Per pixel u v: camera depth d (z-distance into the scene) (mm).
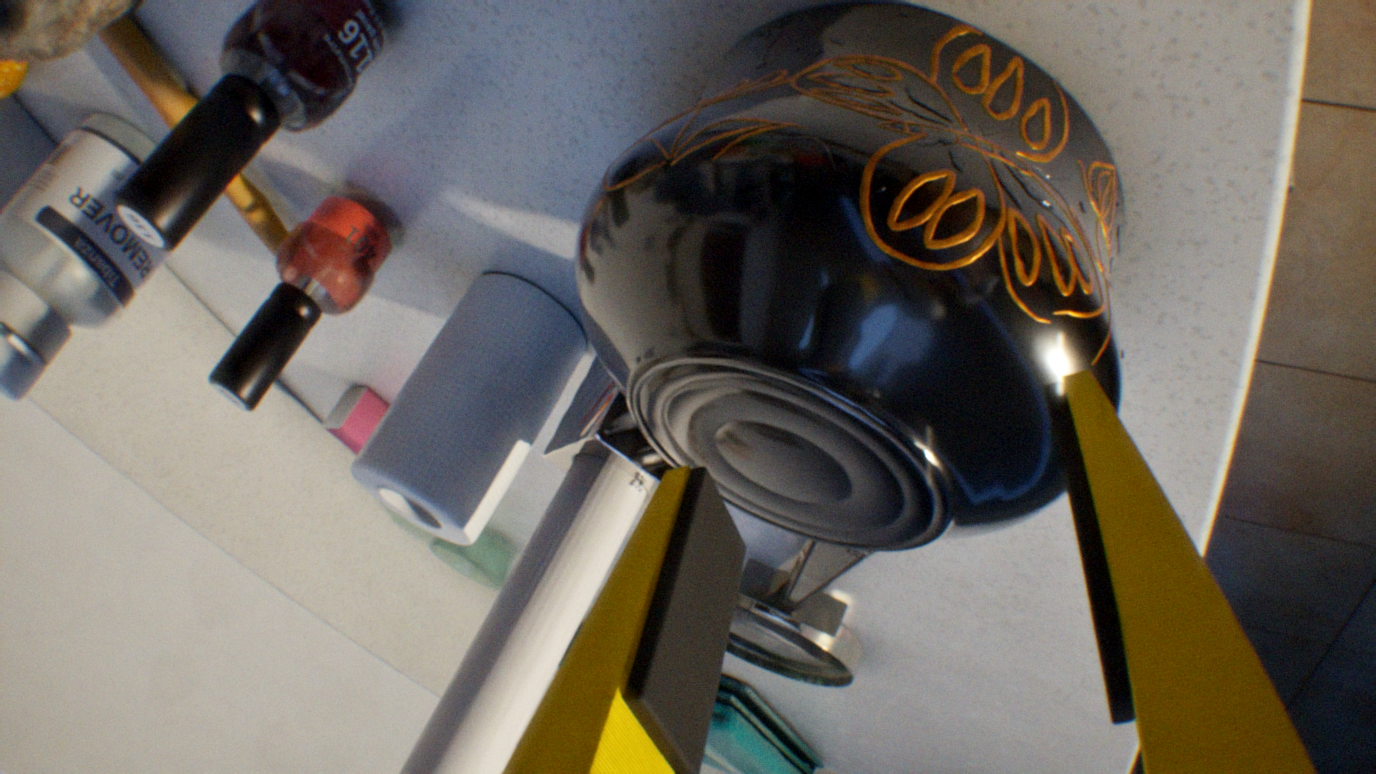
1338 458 1450
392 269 325
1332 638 1932
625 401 239
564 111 211
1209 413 193
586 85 200
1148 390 197
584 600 233
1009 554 294
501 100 217
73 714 445
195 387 478
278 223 319
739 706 627
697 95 188
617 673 79
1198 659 55
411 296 337
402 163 262
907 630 396
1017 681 391
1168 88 136
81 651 448
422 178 264
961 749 534
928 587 346
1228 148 138
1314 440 1448
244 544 520
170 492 472
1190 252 160
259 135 187
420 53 215
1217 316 169
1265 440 1514
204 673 523
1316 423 1413
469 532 266
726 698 617
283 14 184
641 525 97
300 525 555
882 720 553
